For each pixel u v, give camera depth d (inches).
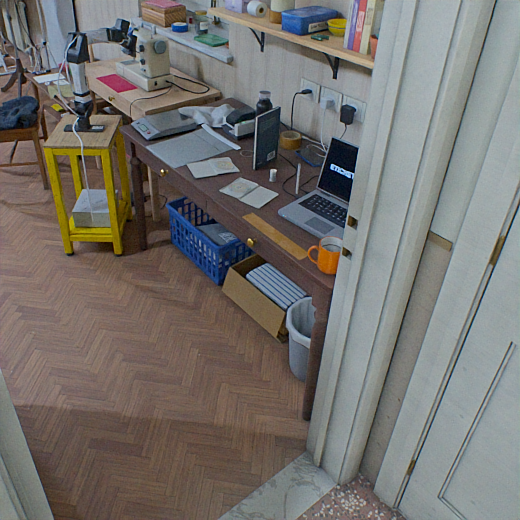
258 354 87.40
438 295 49.18
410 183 42.73
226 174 81.34
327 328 59.57
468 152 41.82
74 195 129.92
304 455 72.28
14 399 79.54
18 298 98.39
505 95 37.91
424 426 56.34
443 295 47.77
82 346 88.55
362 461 69.07
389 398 60.15
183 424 76.20
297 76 91.81
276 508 66.19
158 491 67.89
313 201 73.43
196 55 116.51
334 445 66.11
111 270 105.52
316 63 87.01
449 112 39.12
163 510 65.88
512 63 36.78
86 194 111.94
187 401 79.51
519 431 47.27
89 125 99.76
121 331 91.52
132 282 102.49
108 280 102.93
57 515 65.24
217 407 78.66
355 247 50.06
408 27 37.73
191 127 94.33
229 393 80.80
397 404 59.32
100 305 96.97
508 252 41.94
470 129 41.03
